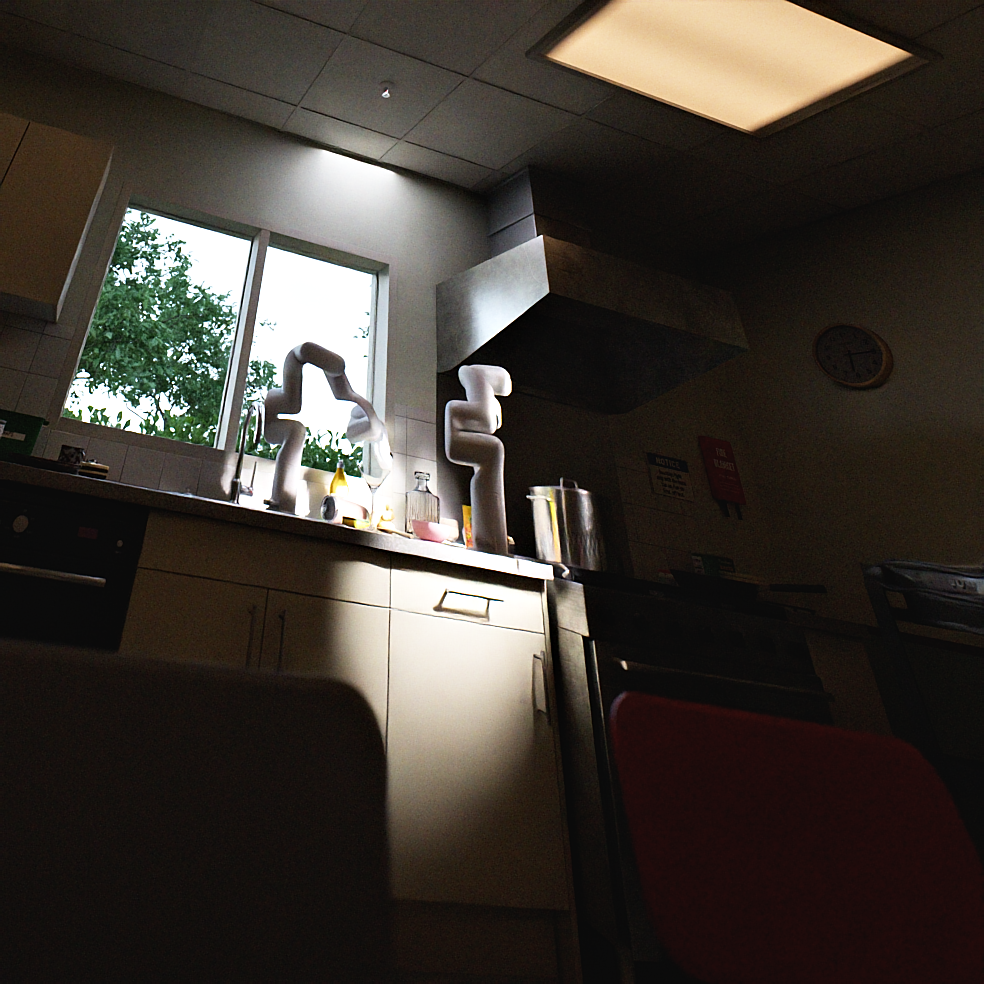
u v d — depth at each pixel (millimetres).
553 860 1569
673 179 3019
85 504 1635
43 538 1565
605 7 2154
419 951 1451
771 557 2851
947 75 2181
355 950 394
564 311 3009
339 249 2964
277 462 2134
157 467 2238
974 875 628
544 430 2814
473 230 3296
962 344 2471
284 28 2540
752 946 560
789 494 2887
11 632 1457
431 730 1628
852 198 2912
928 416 2504
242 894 389
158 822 394
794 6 2021
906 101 2321
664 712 664
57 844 371
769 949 561
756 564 2808
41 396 2237
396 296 2930
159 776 407
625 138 2800
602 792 1579
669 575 2489
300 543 1758
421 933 1468
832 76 2256
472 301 2692
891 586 1539
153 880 378
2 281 2098
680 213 3284
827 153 2658
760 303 3275
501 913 1532
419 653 1711
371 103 2889
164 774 409
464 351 2638
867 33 2039
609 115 2678
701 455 3018
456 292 2836
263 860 402
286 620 1618
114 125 2927
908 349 2628
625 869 1477
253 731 441
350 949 393
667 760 637
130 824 388
